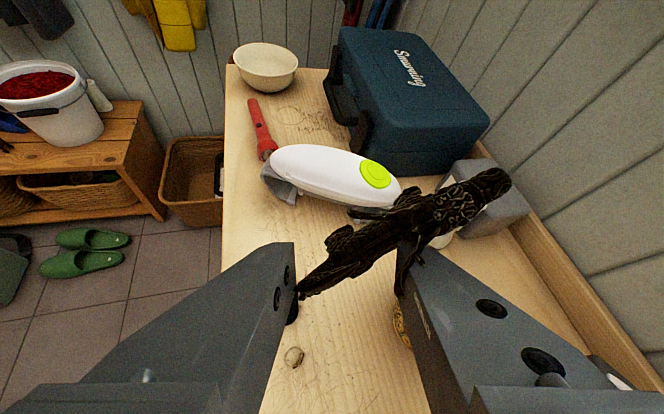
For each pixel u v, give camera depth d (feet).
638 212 0.981
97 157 2.905
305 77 2.010
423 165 1.490
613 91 1.018
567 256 1.223
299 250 1.159
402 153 1.346
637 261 1.006
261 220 1.211
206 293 0.270
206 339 0.212
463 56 1.733
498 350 0.202
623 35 0.975
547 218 1.315
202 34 3.107
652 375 0.958
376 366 0.948
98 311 3.261
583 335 1.153
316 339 0.963
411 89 1.385
